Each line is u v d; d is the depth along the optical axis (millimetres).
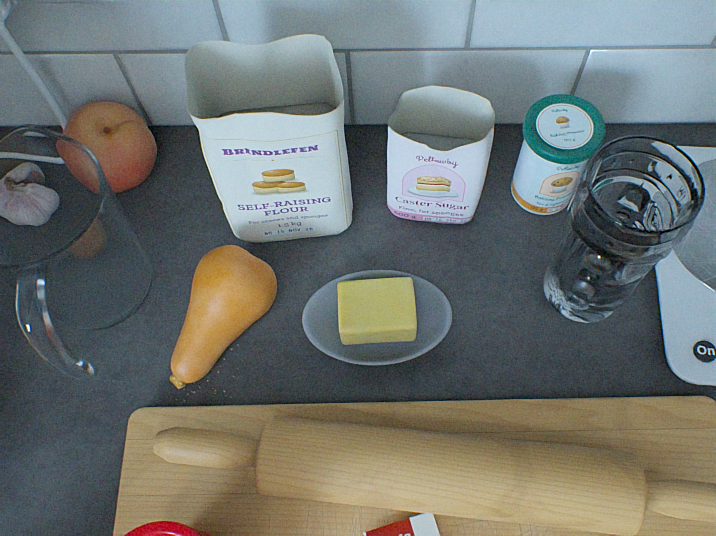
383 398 565
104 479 546
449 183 569
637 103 642
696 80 613
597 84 621
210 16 560
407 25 563
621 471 464
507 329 587
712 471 514
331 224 609
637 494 457
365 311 549
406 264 617
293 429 488
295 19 560
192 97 495
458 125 587
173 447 497
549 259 614
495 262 615
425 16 554
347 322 545
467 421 537
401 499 472
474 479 465
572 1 536
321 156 515
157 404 570
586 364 571
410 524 499
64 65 615
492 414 538
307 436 483
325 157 517
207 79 526
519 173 608
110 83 635
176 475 527
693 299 571
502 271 610
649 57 589
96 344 595
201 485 524
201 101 528
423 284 587
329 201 574
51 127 698
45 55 606
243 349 588
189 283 617
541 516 465
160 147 682
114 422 565
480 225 631
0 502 541
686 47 580
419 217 624
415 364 577
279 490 482
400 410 542
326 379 574
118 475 547
